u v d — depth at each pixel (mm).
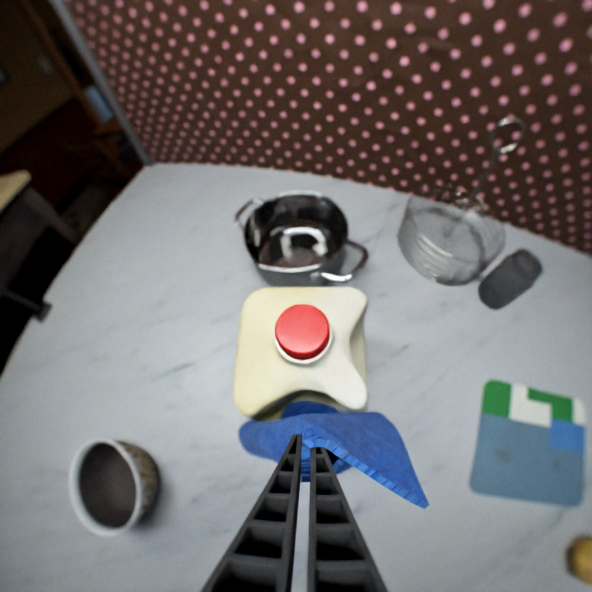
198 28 355
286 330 183
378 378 399
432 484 309
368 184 612
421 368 398
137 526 301
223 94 492
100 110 2260
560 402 325
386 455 116
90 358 453
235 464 352
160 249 573
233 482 338
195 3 310
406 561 257
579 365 350
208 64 427
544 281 445
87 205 2017
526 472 285
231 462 354
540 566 212
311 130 526
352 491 320
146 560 273
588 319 389
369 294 471
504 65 262
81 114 1842
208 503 322
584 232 423
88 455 307
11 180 669
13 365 456
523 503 265
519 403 340
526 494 269
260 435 172
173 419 390
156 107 560
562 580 193
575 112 258
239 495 328
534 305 423
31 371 446
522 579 209
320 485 70
